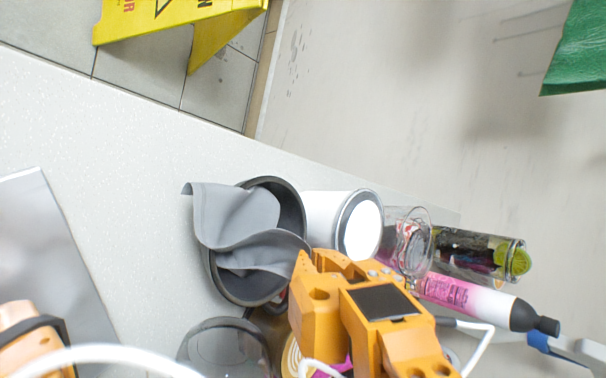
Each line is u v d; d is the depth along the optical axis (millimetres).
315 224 413
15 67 254
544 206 759
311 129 1248
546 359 728
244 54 1464
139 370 345
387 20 1103
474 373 797
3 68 250
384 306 169
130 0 985
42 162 271
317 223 410
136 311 335
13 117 256
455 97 919
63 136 277
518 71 834
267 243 341
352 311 171
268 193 371
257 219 376
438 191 908
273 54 1451
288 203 391
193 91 1328
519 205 787
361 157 1084
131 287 329
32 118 263
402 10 1072
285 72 1396
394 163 1005
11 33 966
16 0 968
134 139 313
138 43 1177
